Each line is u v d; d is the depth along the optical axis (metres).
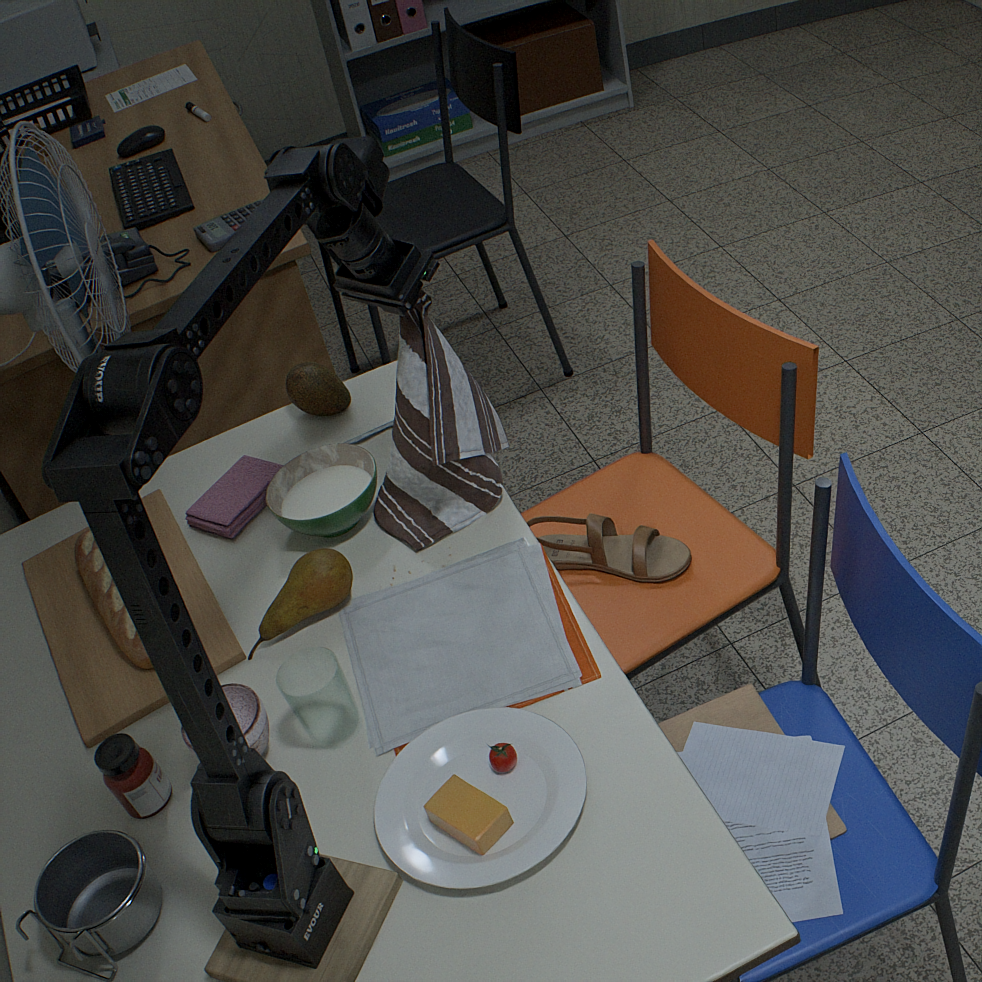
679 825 1.279
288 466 1.547
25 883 1.223
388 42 3.326
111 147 2.350
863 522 1.466
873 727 2.297
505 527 1.558
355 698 1.384
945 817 2.174
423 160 3.662
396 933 1.197
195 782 1.034
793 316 3.116
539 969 1.175
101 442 0.842
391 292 1.287
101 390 0.853
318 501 1.539
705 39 4.204
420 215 2.626
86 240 1.558
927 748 2.267
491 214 2.610
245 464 1.606
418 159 3.650
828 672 2.378
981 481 2.715
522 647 1.425
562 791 1.287
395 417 1.461
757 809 1.627
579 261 3.308
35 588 1.488
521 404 2.906
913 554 2.574
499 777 1.311
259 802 1.054
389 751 1.337
